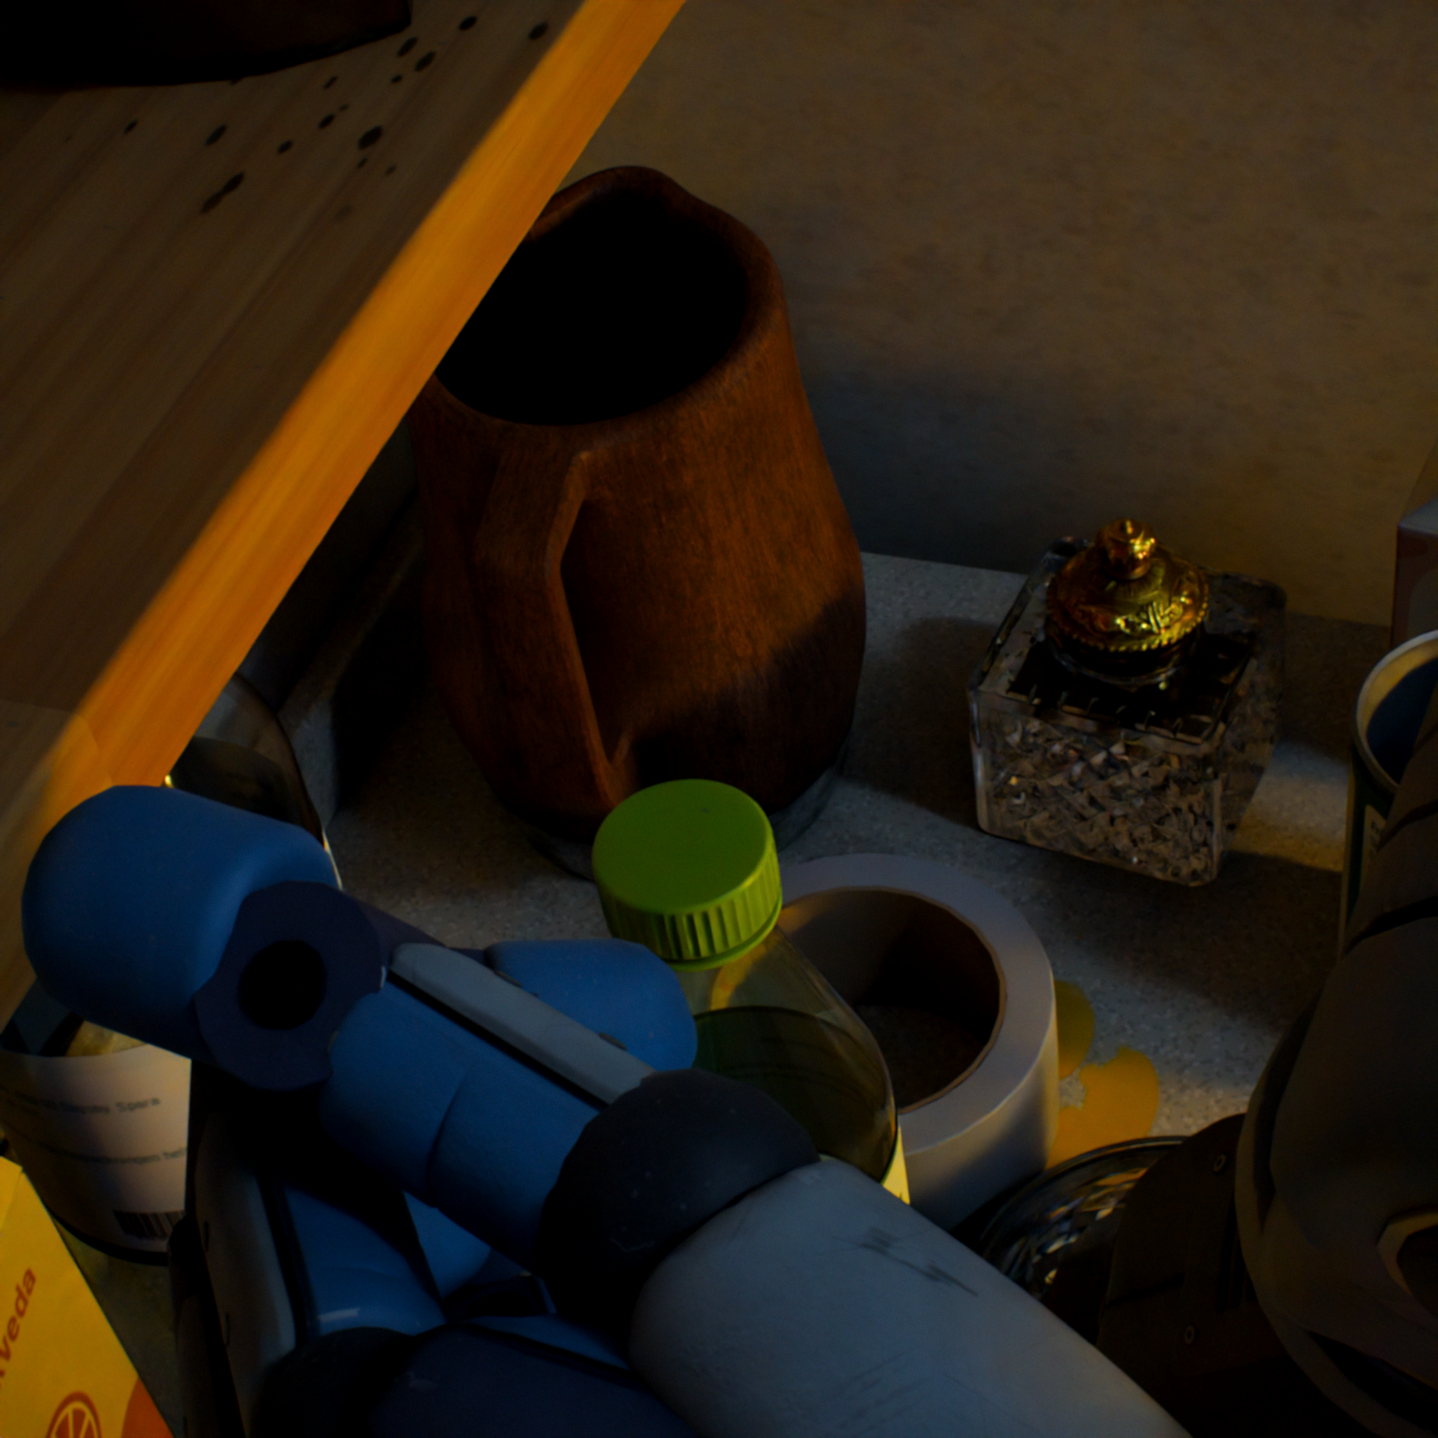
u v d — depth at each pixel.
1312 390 0.789
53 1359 0.502
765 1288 0.145
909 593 0.857
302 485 0.353
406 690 0.851
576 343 0.756
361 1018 0.163
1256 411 0.802
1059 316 0.802
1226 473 0.824
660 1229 0.152
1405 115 0.710
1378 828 0.638
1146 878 0.756
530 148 0.405
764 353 0.675
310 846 0.176
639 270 0.746
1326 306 0.765
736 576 0.700
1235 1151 0.350
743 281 0.696
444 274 0.384
